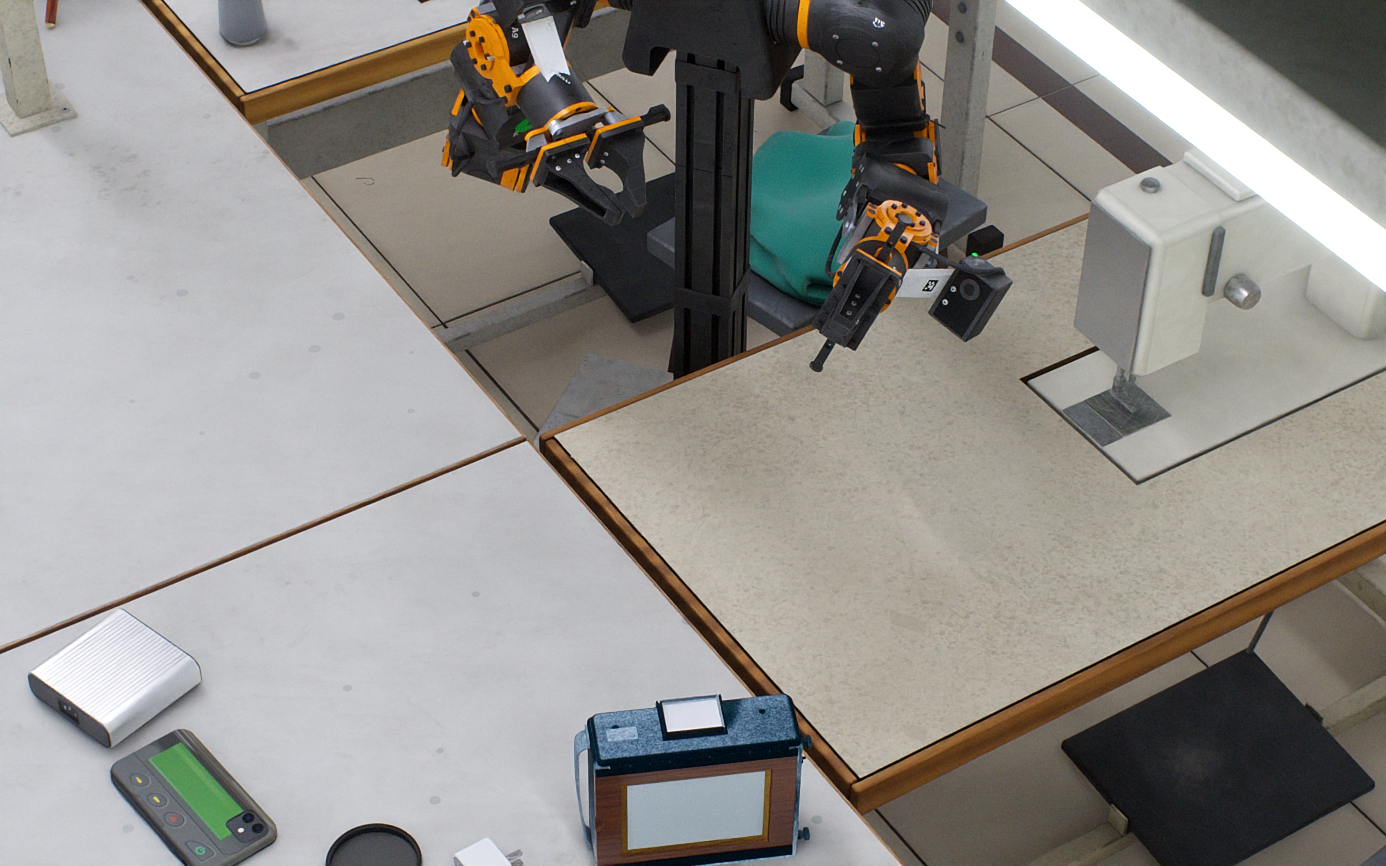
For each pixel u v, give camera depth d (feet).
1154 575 8.332
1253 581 8.320
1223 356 9.115
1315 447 8.782
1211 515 8.536
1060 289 9.367
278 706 7.869
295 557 8.326
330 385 8.927
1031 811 10.793
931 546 8.410
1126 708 10.805
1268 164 2.743
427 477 8.618
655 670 8.000
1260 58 2.645
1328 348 9.156
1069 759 11.001
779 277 10.824
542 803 7.614
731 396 8.920
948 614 8.192
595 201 7.386
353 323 9.166
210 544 8.362
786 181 11.131
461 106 7.965
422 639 8.078
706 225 8.831
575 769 7.296
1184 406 8.921
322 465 8.638
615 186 13.826
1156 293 8.312
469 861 7.351
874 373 9.019
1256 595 8.287
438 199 13.719
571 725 7.833
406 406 8.856
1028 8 2.997
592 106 7.449
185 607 8.159
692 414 8.850
